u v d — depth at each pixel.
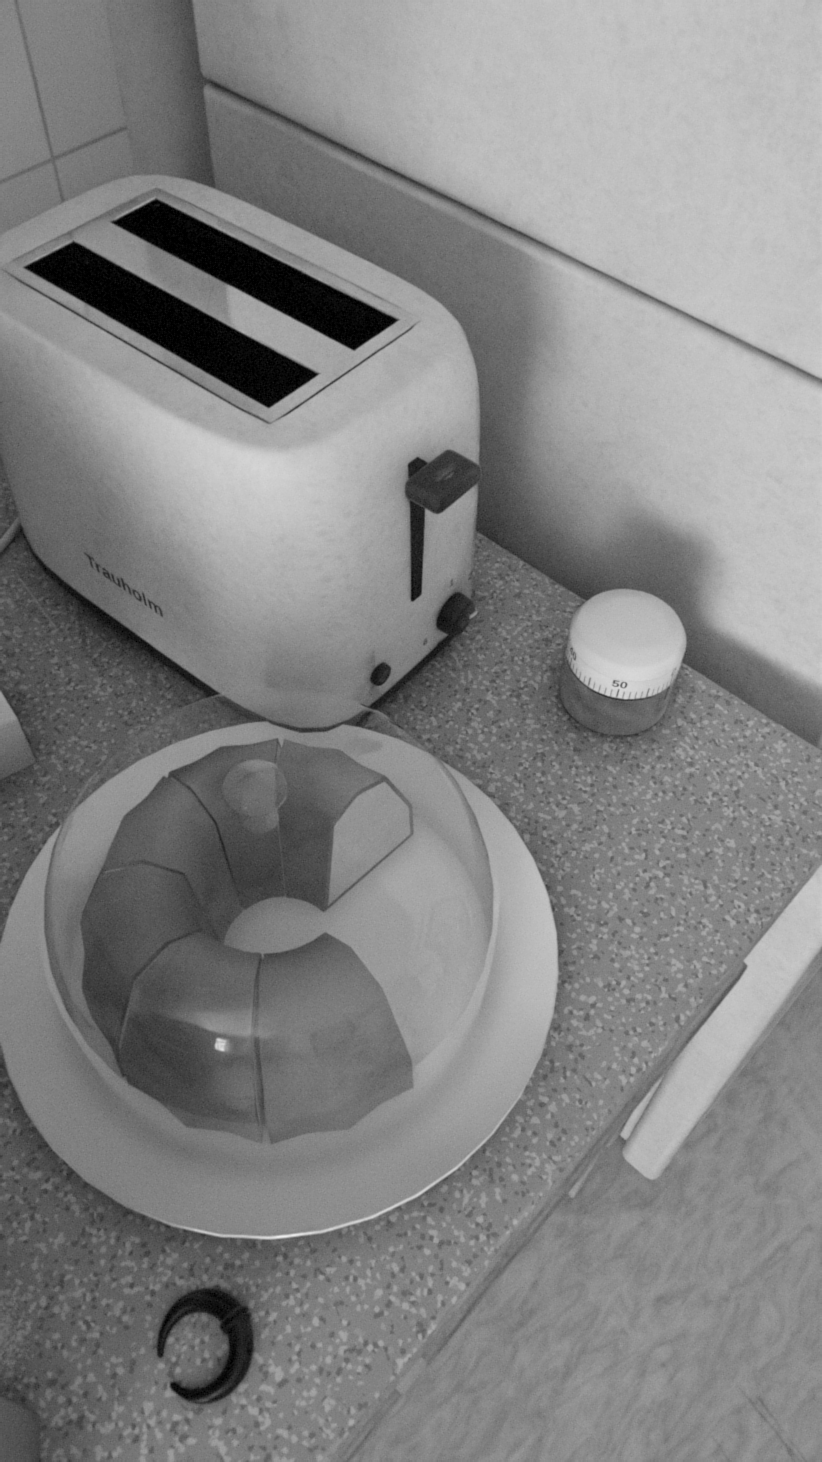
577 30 0.518
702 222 0.532
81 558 0.626
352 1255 0.464
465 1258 0.464
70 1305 0.451
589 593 0.753
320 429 0.482
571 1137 0.494
